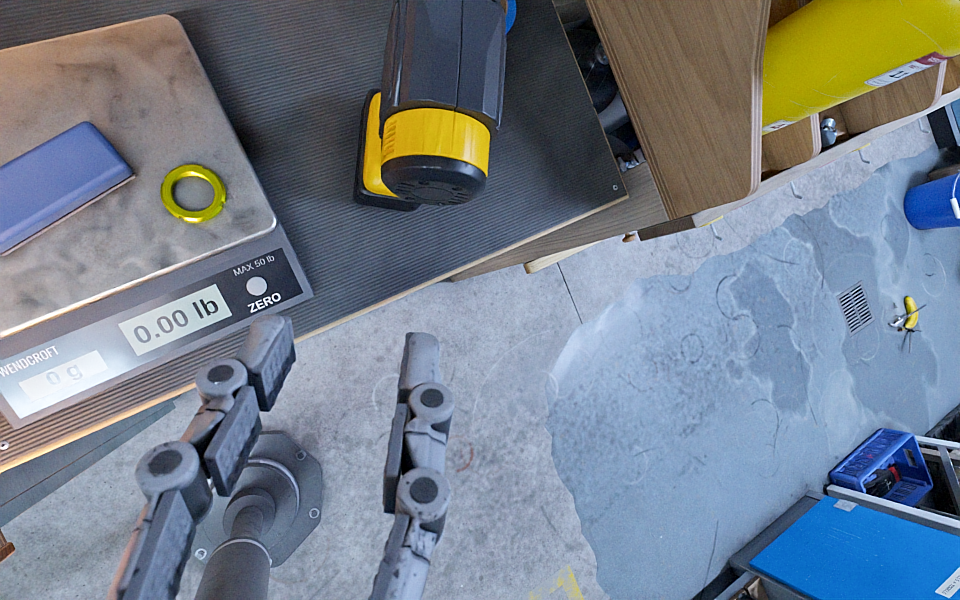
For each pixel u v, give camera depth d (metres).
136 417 0.945
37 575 1.179
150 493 0.126
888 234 2.336
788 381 2.053
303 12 0.551
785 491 2.007
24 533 1.176
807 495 2.029
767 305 2.041
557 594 1.636
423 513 0.129
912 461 2.287
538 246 1.010
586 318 1.744
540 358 1.672
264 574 0.870
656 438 1.808
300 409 1.403
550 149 0.648
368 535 1.444
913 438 2.107
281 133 0.535
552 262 1.116
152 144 0.447
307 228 0.538
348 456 1.439
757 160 0.541
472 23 0.337
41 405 0.432
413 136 0.330
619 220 0.762
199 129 0.461
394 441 0.146
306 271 0.534
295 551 1.374
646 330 1.825
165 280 0.459
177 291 0.463
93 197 0.418
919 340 2.363
